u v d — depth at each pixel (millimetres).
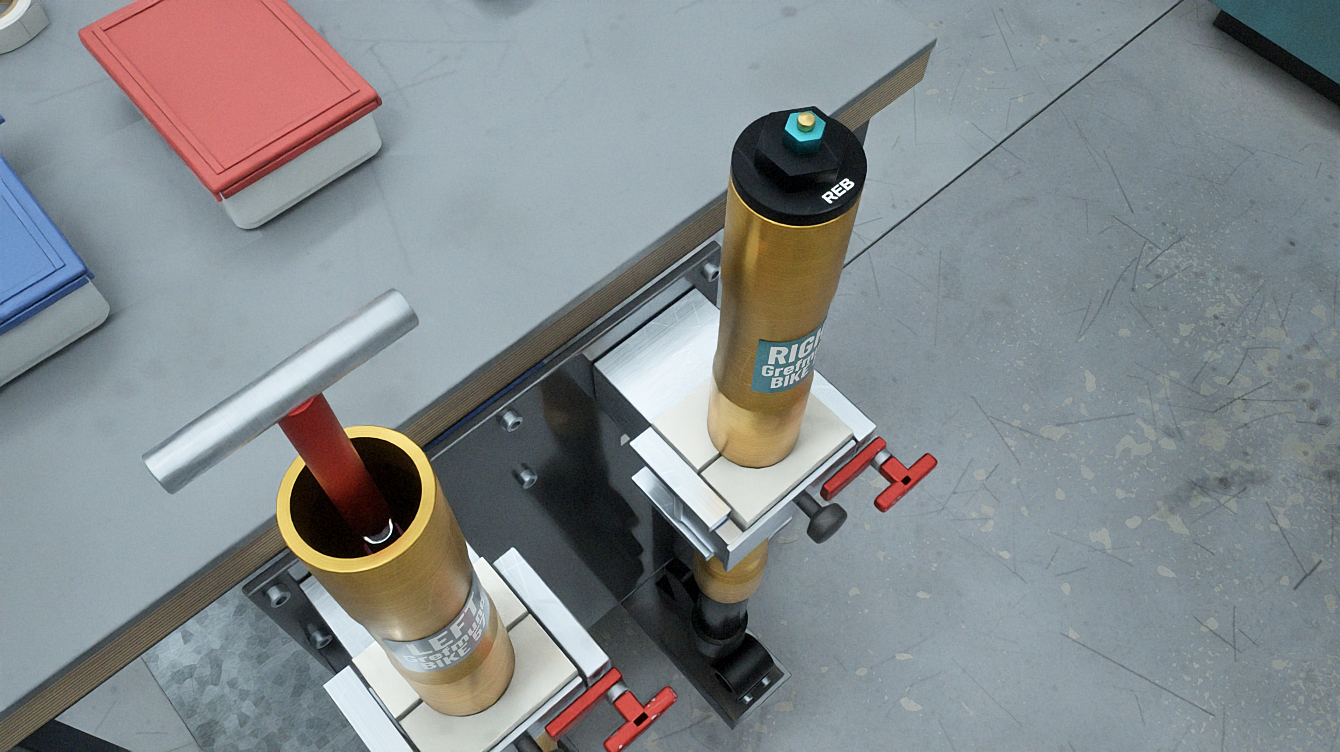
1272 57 1848
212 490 550
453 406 597
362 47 696
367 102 612
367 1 716
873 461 653
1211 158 1756
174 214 633
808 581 1418
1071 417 1533
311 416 302
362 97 609
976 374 1565
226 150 591
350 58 692
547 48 696
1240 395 1550
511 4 715
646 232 627
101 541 537
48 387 578
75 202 637
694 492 615
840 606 1402
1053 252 1667
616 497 865
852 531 1451
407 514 442
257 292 607
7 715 504
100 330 595
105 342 592
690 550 1041
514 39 700
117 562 532
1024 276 1646
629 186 643
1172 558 1434
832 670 1363
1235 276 1647
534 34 702
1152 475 1491
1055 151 1762
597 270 615
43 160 652
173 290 608
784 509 630
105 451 561
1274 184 1731
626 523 930
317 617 640
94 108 671
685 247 661
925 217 1698
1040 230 1687
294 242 623
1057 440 1516
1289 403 1544
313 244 623
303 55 624
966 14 1909
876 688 1353
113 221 630
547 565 863
